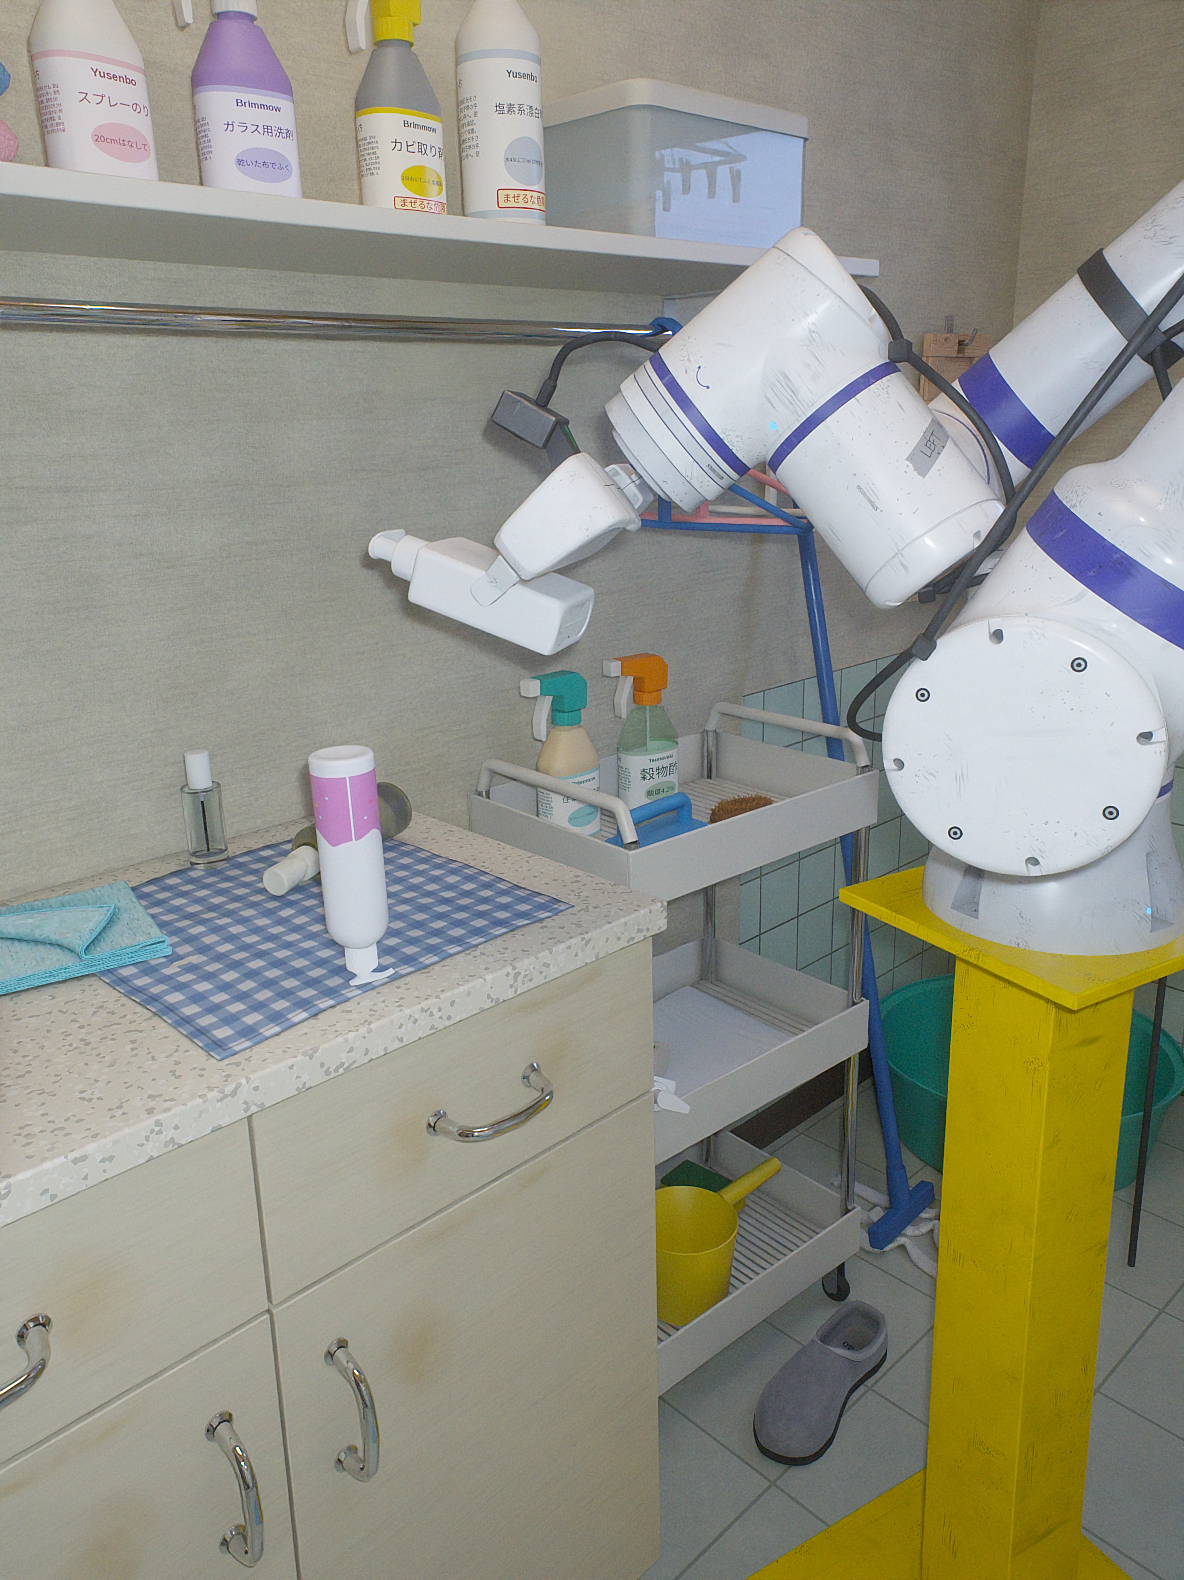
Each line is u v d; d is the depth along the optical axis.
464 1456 1.028
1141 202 1.933
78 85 0.888
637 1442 1.202
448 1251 0.968
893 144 1.791
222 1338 0.836
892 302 1.864
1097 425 2.051
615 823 1.540
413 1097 0.911
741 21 1.533
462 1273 0.984
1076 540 0.685
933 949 2.358
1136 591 0.664
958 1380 1.126
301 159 1.169
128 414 1.101
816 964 2.077
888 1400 1.552
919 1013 2.268
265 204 0.873
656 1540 1.259
